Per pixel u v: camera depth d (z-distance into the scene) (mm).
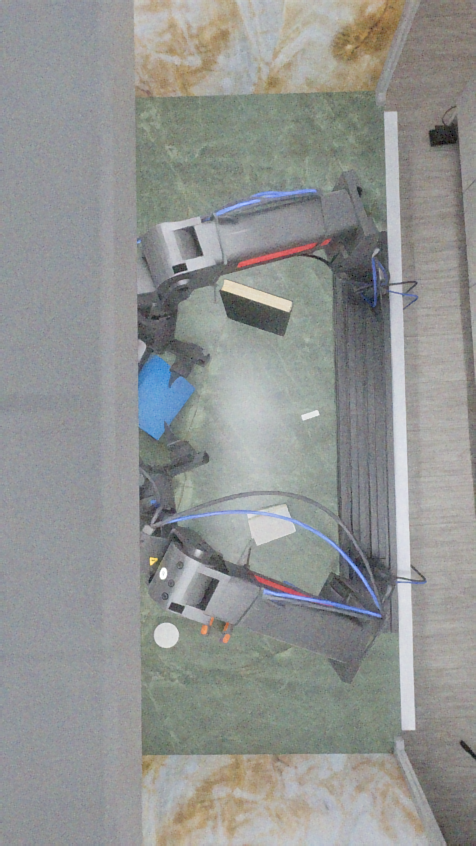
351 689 972
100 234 67
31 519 65
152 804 847
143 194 1014
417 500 1728
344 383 953
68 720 64
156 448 995
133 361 78
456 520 1723
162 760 958
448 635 1709
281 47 893
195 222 479
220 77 967
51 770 64
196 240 499
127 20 78
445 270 1755
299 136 1013
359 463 947
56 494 65
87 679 65
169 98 1020
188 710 976
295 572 982
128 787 70
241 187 1011
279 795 862
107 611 65
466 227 1641
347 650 512
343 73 962
